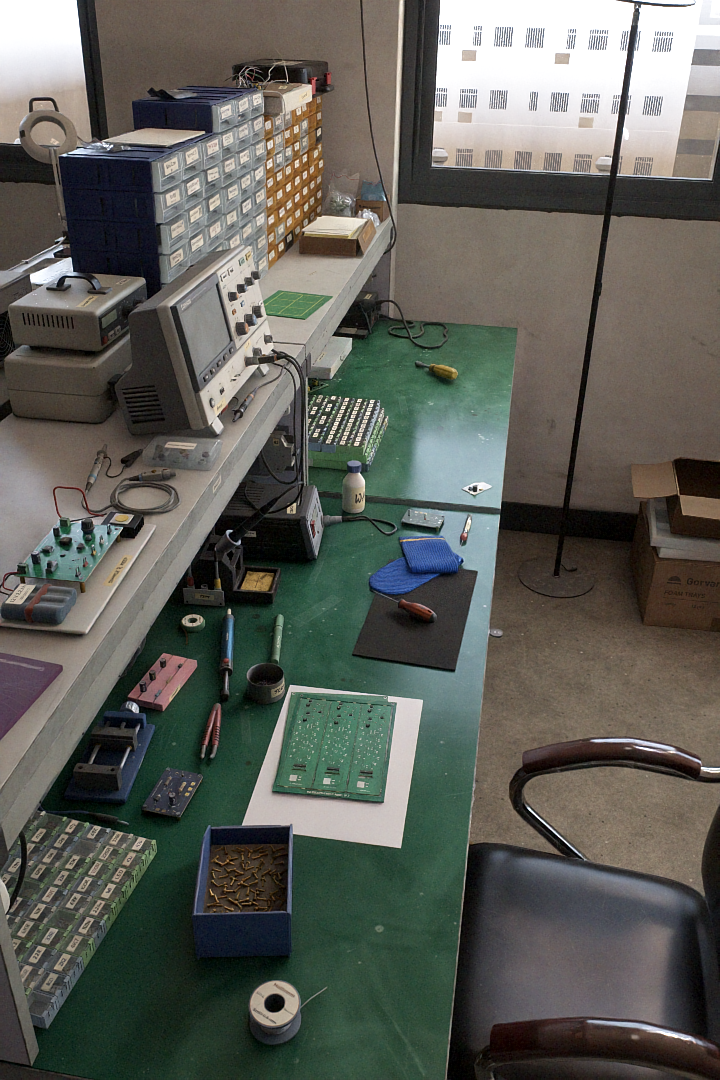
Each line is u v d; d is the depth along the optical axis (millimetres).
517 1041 1208
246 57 2841
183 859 1209
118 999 1042
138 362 1430
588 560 3403
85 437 1501
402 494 2059
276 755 1374
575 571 3324
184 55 2867
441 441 2301
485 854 1689
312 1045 1002
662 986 1481
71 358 1516
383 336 2971
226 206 2030
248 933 1068
